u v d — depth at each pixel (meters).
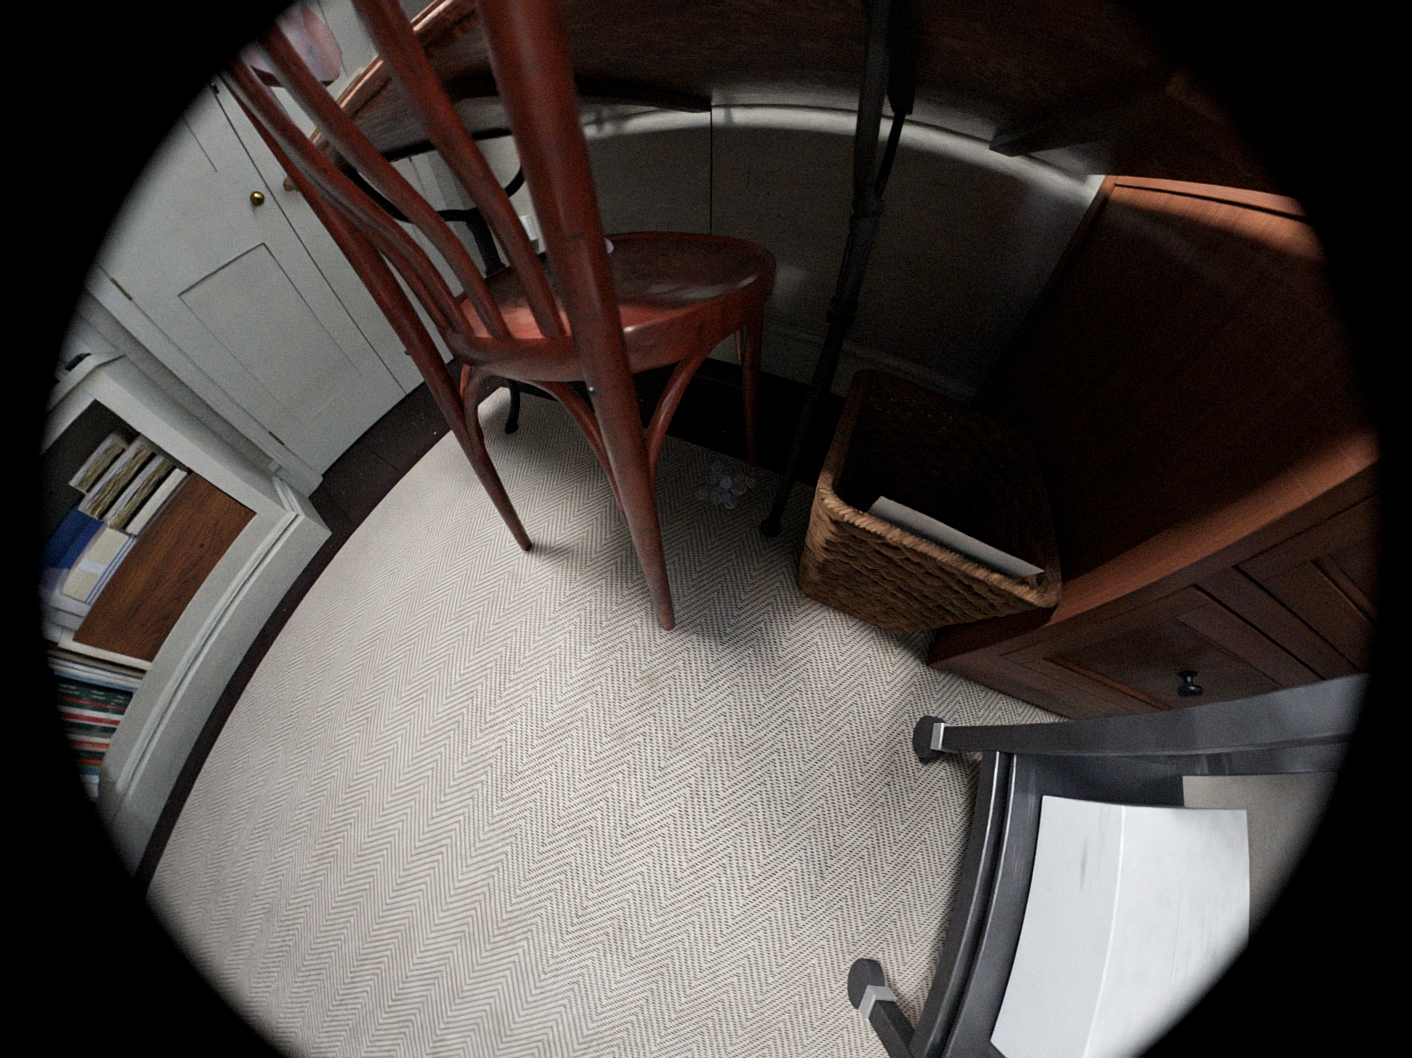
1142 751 0.123
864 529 0.316
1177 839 0.106
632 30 0.117
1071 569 0.275
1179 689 0.198
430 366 0.298
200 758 0.292
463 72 0.121
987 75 0.108
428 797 0.382
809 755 0.449
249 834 0.253
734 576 0.610
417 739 0.430
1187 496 0.147
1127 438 0.224
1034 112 0.133
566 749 0.449
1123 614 0.205
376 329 0.770
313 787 0.344
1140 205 0.173
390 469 0.785
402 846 0.329
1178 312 0.151
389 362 0.866
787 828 0.392
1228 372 0.107
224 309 0.344
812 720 0.477
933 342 0.672
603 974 0.265
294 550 0.567
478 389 0.329
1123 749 0.138
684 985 0.262
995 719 0.452
